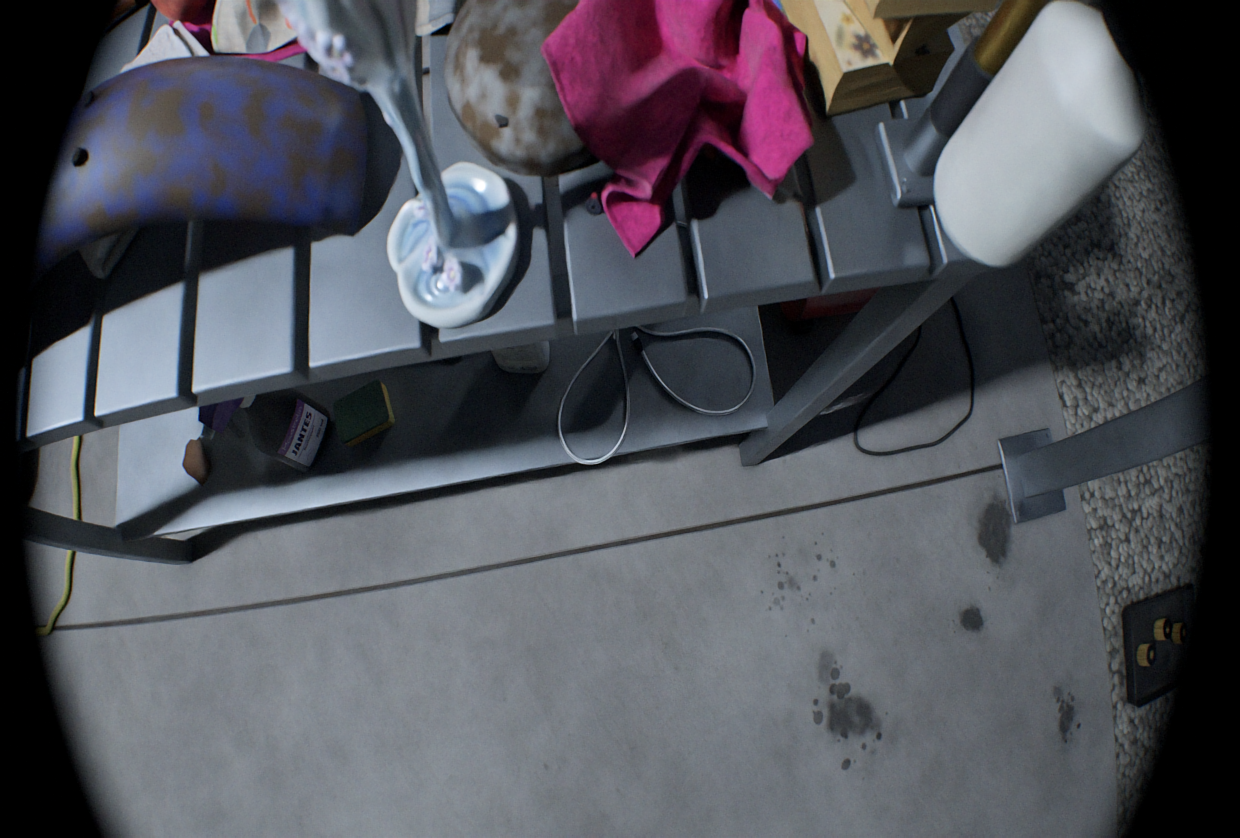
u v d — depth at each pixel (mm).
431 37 425
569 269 389
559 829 1025
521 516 1133
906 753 1057
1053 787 1040
